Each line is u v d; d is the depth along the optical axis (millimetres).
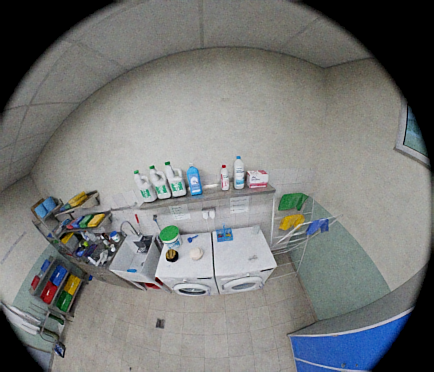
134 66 391
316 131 694
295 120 674
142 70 440
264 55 372
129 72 426
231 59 429
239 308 1240
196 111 688
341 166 606
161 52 341
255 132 776
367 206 407
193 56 415
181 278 985
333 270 733
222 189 924
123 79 452
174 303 1394
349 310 395
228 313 1211
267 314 1089
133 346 822
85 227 1048
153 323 1140
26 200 619
